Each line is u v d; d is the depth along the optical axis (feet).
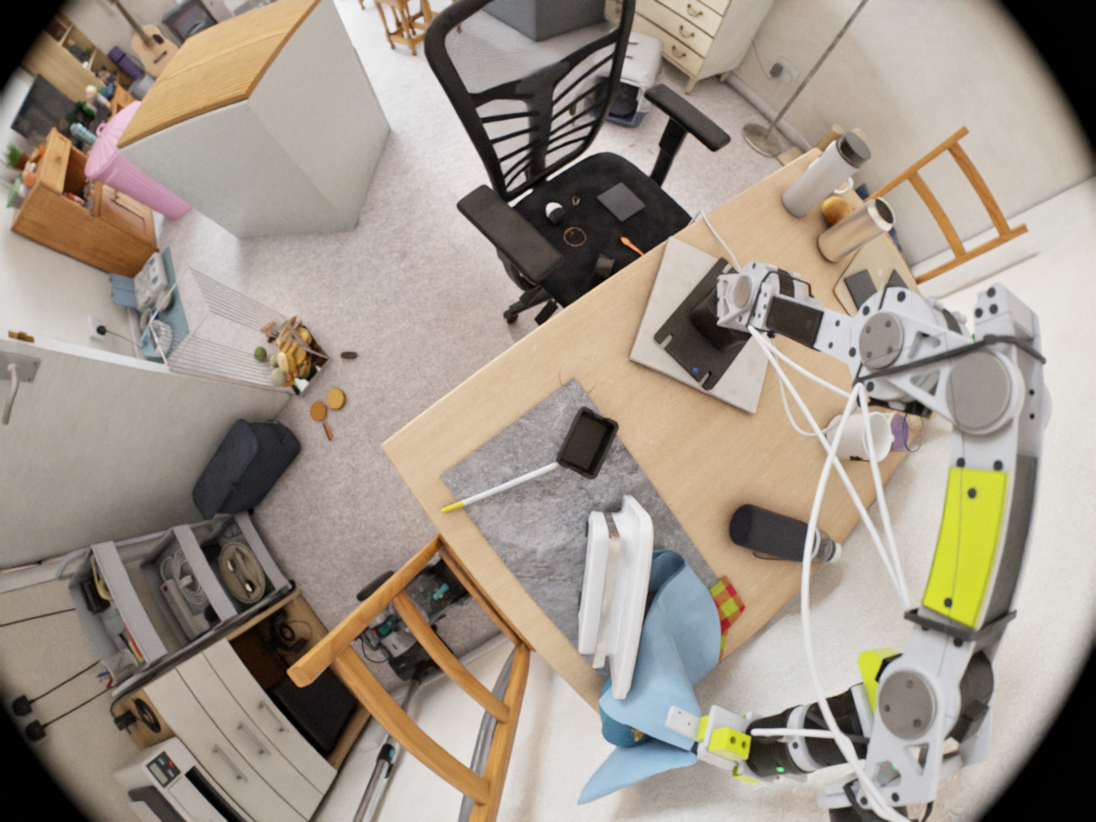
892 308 0.571
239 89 1.900
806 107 3.977
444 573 3.753
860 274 1.815
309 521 4.032
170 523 3.223
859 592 1.335
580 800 1.005
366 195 4.506
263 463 3.384
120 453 2.049
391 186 4.518
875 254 1.857
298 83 2.447
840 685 0.992
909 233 3.747
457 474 1.700
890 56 2.217
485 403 1.748
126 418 1.967
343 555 3.993
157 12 3.450
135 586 2.372
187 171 2.659
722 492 1.704
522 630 1.629
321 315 4.313
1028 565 0.575
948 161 2.469
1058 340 0.895
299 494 4.067
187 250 4.462
